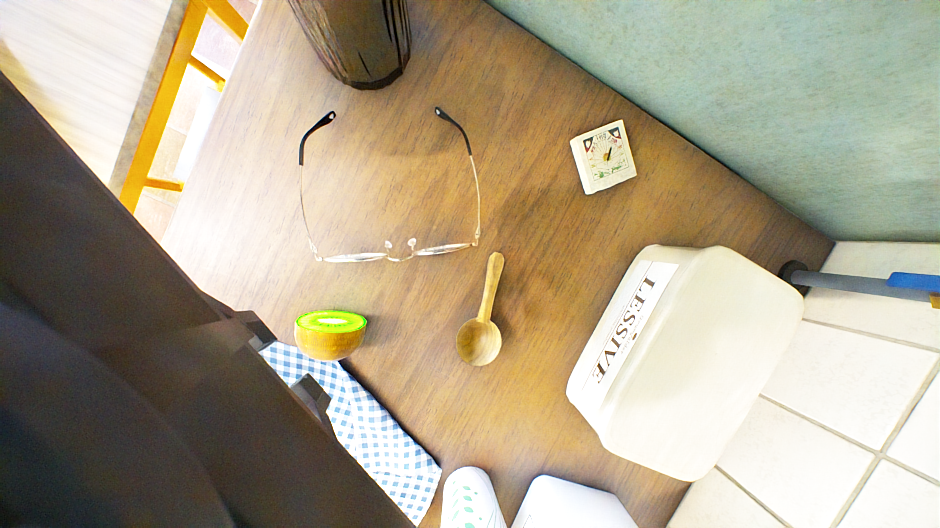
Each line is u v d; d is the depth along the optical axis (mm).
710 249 226
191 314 52
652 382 238
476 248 272
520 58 253
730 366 246
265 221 245
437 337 280
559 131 266
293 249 251
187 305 53
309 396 95
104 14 300
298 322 221
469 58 247
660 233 295
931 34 142
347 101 240
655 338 231
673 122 276
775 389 316
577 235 284
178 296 53
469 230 269
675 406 245
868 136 203
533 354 296
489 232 272
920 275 226
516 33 249
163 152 989
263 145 236
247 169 238
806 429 282
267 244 248
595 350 286
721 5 171
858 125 199
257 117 233
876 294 259
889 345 259
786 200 305
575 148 264
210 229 240
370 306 267
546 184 272
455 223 266
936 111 171
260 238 246
